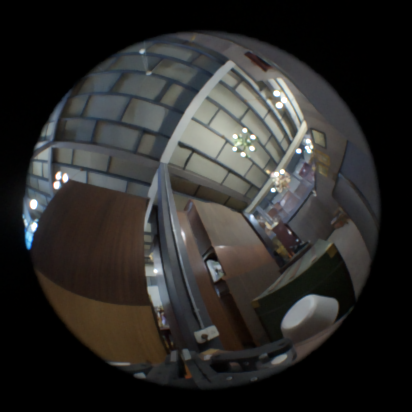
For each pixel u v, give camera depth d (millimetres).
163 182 1445
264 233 2431
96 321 160
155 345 244
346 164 177
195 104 1501
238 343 400
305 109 637
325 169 1425
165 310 633
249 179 3508
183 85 1191
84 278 308
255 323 584
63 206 434
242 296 826
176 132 1805
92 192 787
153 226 1201
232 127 2204
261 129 2375
